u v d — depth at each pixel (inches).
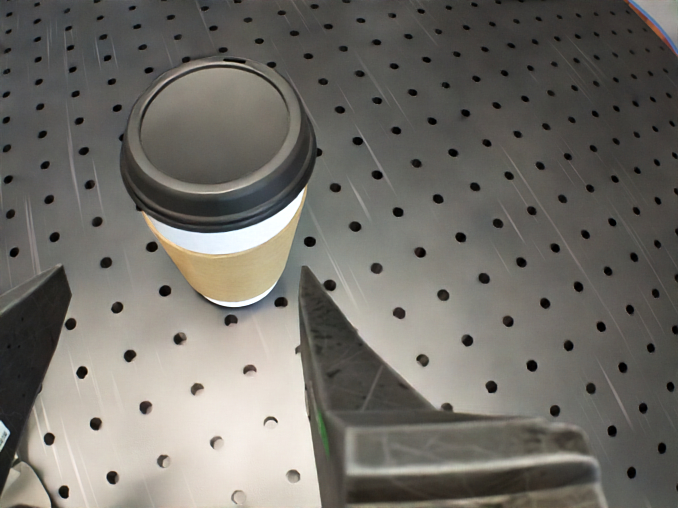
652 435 9.02
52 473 7.73
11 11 13.13
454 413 2.58
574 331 9.96
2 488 3.72
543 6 15.28
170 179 5.76
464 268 10.39
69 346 8.84
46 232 9.85
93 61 12.19
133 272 9.66
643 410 9.42
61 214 10.07
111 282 9.51
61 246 9.74
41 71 11.94
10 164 10.53
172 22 13.07
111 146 10.97
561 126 12.61
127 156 5.93
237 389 8.86
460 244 10.64
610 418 9.15
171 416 8.51
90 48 12.42
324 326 3.81
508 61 13.57
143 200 5.99
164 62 12.31
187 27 13.00
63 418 8.22
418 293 10.04
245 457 8.33
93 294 9.36
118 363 8.82
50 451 7.91
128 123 6.07
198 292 9.61
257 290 8.66
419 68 12.98
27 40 12.50
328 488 3.08
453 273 10.31
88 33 12.71
